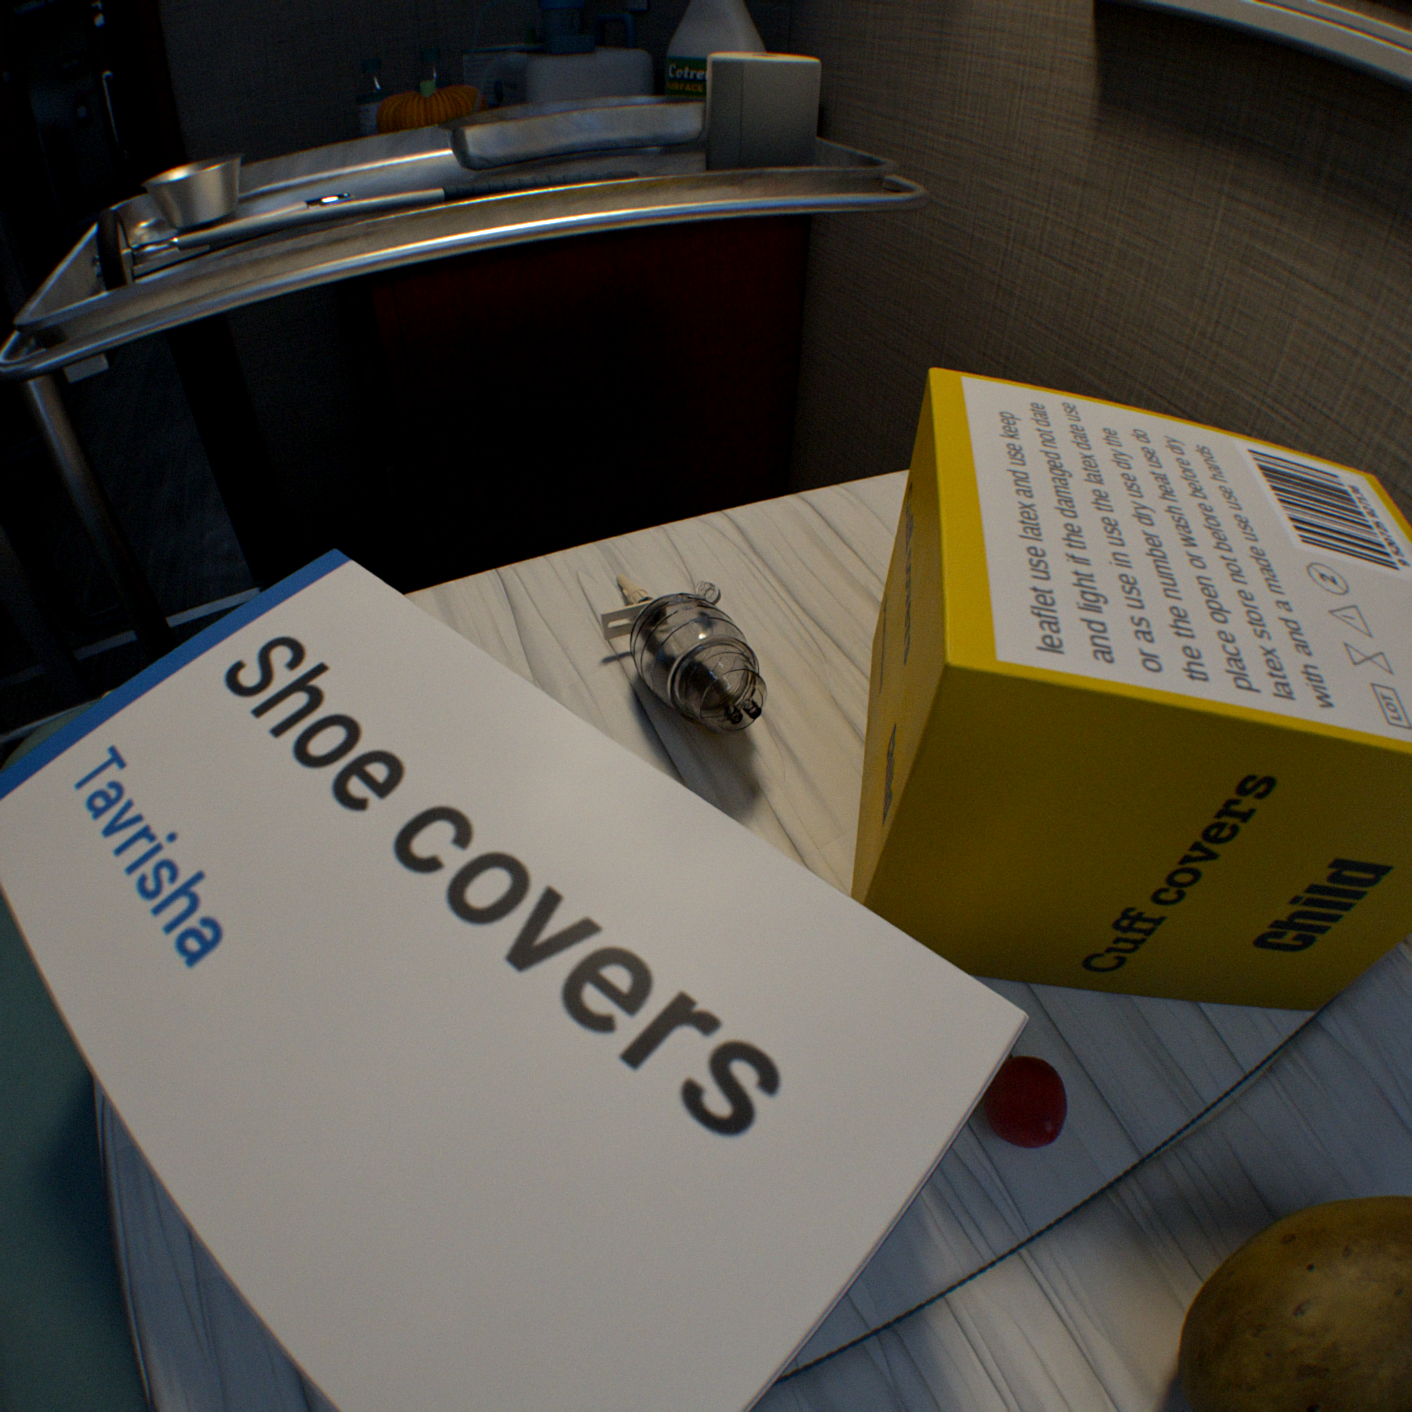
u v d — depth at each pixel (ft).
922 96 1.786
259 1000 0.428
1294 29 0.789
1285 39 0.818
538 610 1.130
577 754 0.552
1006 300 1.858
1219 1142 0.641
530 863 0.495
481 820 0.515
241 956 0.445
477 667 0.606
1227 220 1.214
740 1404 0.300
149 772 0.536
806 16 2.018
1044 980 0.753
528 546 2.974
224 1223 0.342
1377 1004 0.716
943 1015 0.430
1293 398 1.249
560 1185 0.370
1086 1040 0.723
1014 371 1.933
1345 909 0.582
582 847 0.503
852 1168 0.376
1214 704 0.475
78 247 1.136
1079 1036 0.726
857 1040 0.422
